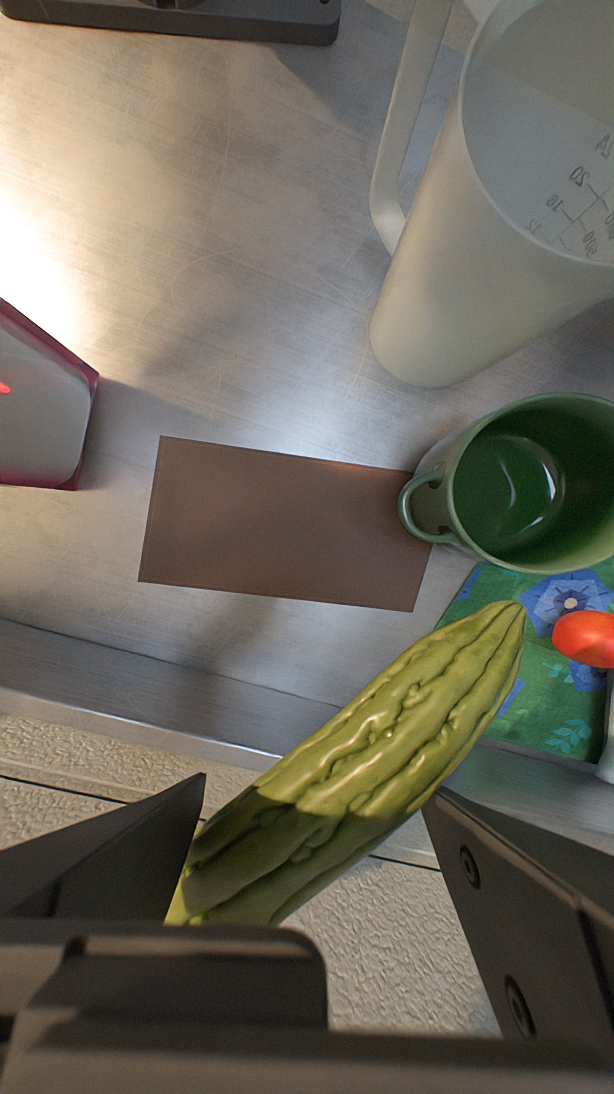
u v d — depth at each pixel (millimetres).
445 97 225
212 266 235
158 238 231
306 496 264
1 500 255
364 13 215
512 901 63
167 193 226
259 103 220
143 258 232
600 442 227
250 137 223
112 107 216
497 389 261
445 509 202
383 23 216
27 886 51
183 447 252
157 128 220
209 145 223
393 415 260
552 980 53
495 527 270
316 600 279
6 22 206
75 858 59
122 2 199
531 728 317
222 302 240
